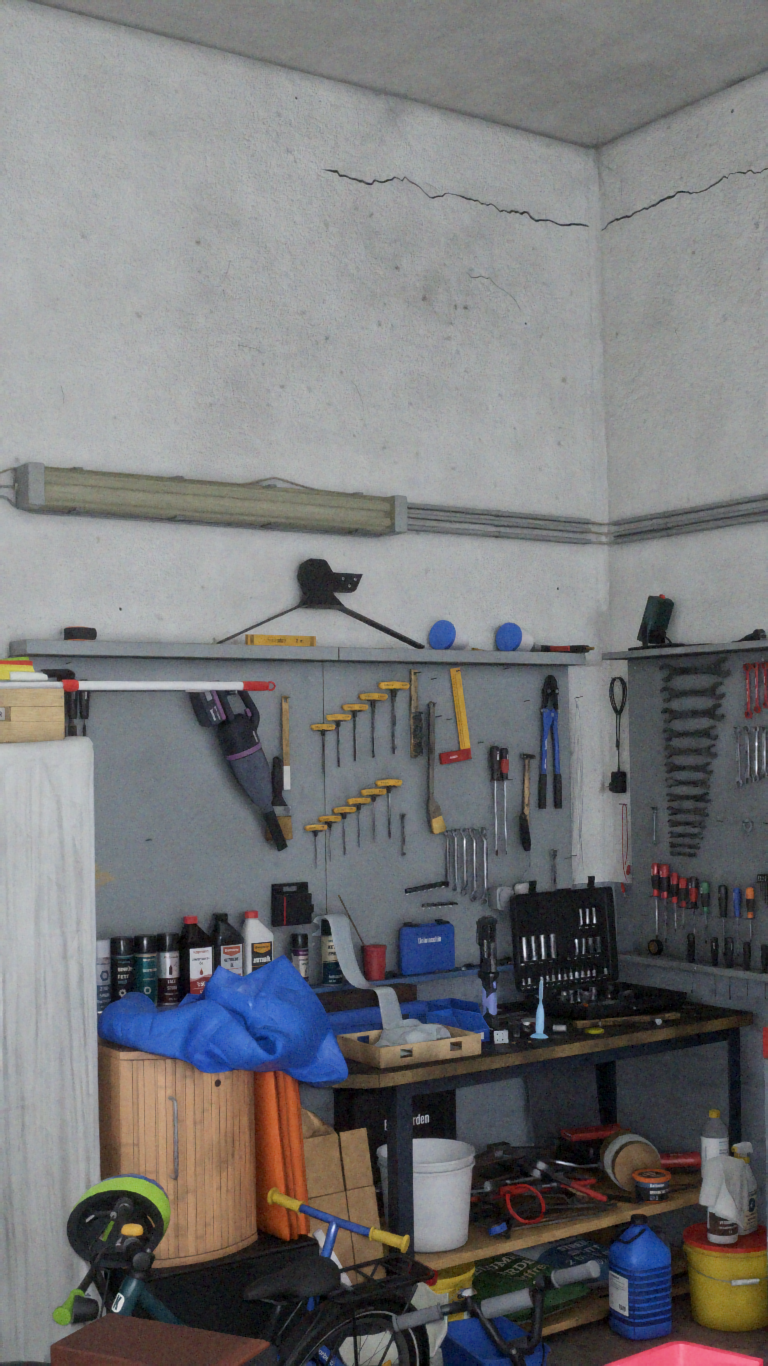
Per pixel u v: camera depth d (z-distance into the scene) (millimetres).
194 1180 3793
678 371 5286
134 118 4596
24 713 3758
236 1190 3880
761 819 4932
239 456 4759
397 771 5003
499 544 5316
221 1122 3847
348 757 4900
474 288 5299
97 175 4524
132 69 4597
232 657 4578
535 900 5214
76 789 3756
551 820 5358
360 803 4904
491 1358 4056
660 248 5358
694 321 5227
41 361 4403
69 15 4488
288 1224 3928
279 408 4844
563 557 5476
